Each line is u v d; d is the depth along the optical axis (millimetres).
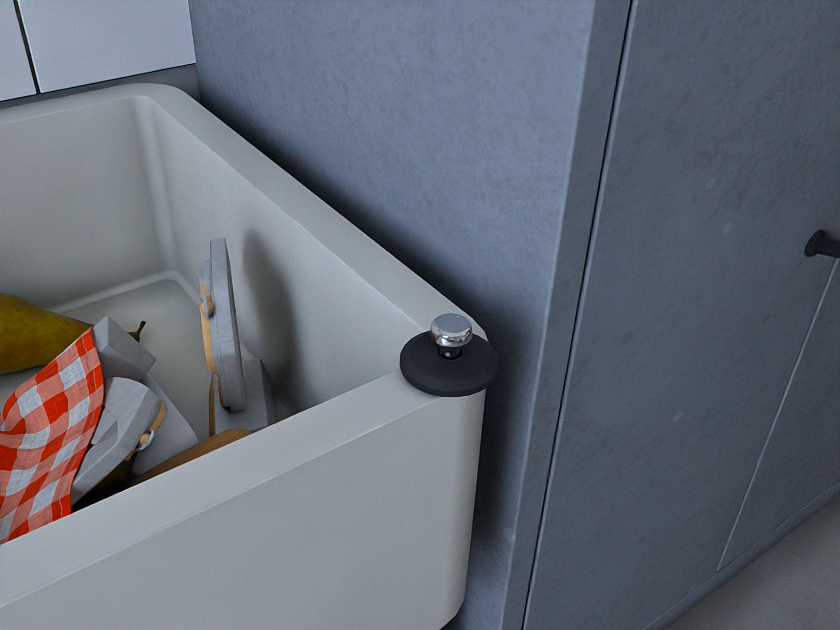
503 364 483
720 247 510
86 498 551
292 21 551
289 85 585
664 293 497
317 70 546
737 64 423
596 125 381
